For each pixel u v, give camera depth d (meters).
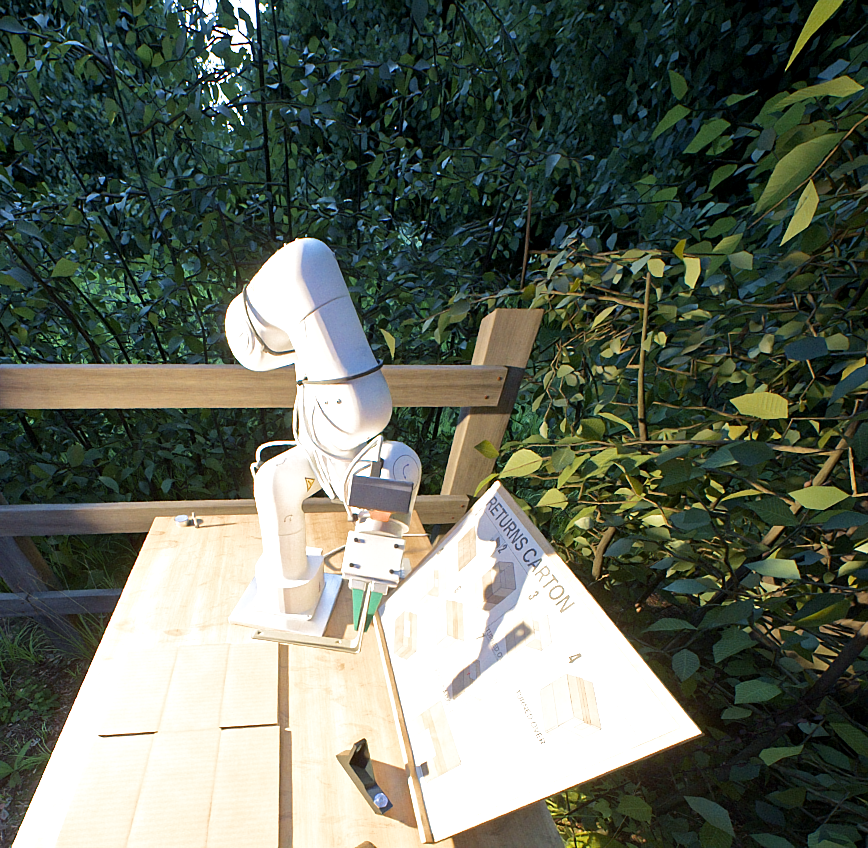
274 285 0.407
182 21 1.297
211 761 0.568
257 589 0.822
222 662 0.694
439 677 0.573
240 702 0.638
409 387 0.980
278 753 0.579
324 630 0.749
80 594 1.380
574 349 0.944
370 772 0.542
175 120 1.075
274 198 10.543
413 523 1.042
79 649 1.627
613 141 4.286
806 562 0.668
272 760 0.571
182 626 0.763
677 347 1.048
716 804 0.731
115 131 9.338
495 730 0.465
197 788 0.541
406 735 0.587
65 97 9.229
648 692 0.347
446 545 0.660
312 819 0.523
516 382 1.027
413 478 0.483
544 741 0.411
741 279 1.424
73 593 1.383
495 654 0.501
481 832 0.516
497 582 0.537
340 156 9.513
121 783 0.543
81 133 9.765
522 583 0.501
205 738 0.593
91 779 0.546
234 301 0.453
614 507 1.060
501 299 0.928
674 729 0.323
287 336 0.461
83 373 0.900
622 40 4.236
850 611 1.090
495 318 0.922
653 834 0.868
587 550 1.278
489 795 0.444
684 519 0.508
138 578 0.860
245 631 0.757
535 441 0.931
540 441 0.931
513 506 0.559
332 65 1.398
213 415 1.515
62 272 1.137
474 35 1.247
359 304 1.411
